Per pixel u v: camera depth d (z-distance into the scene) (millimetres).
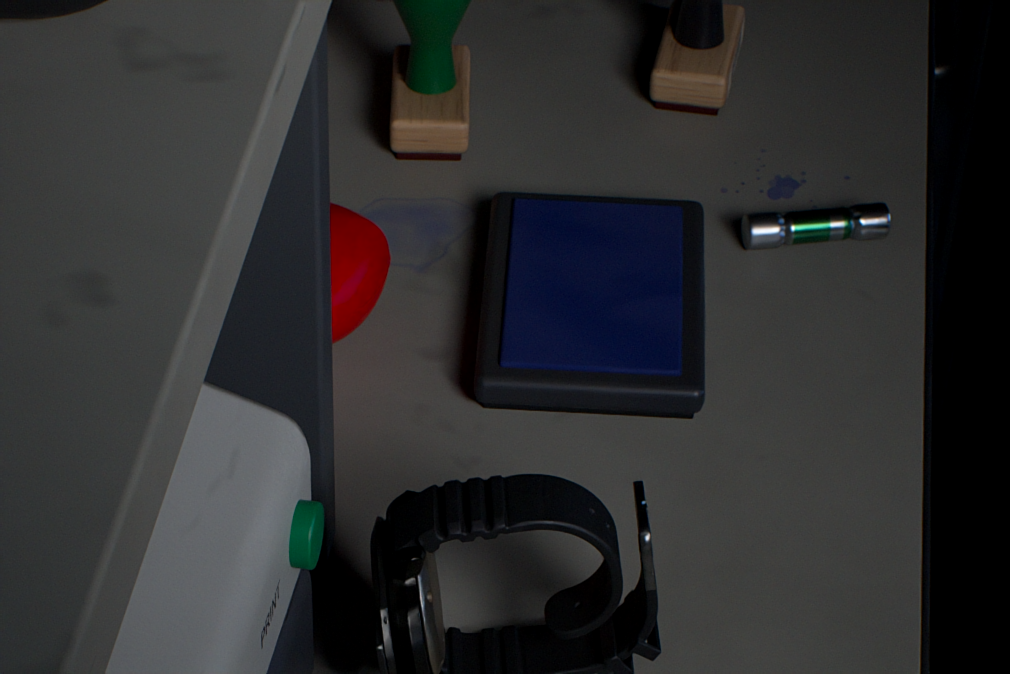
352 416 906
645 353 906
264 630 703
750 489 879
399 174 1015
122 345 534
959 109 1516
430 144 1015
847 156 1026
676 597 840
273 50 617
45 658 467
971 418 2401
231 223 571
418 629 767
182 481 703
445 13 994
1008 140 2738
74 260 555
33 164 582
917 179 1015
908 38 1091
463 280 965
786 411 910
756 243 972
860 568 851
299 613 759
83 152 585
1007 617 2207
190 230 563
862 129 1040
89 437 512
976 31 1483
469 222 992
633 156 1025
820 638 827
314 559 732
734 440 898
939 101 1502
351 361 929
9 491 500
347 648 822
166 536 687
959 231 1567
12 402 520
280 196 755
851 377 924
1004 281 2556
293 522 725
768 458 891
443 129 1010
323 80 738
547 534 862
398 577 768
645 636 794
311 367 795
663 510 871
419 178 1013
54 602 478
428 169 1018
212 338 563
